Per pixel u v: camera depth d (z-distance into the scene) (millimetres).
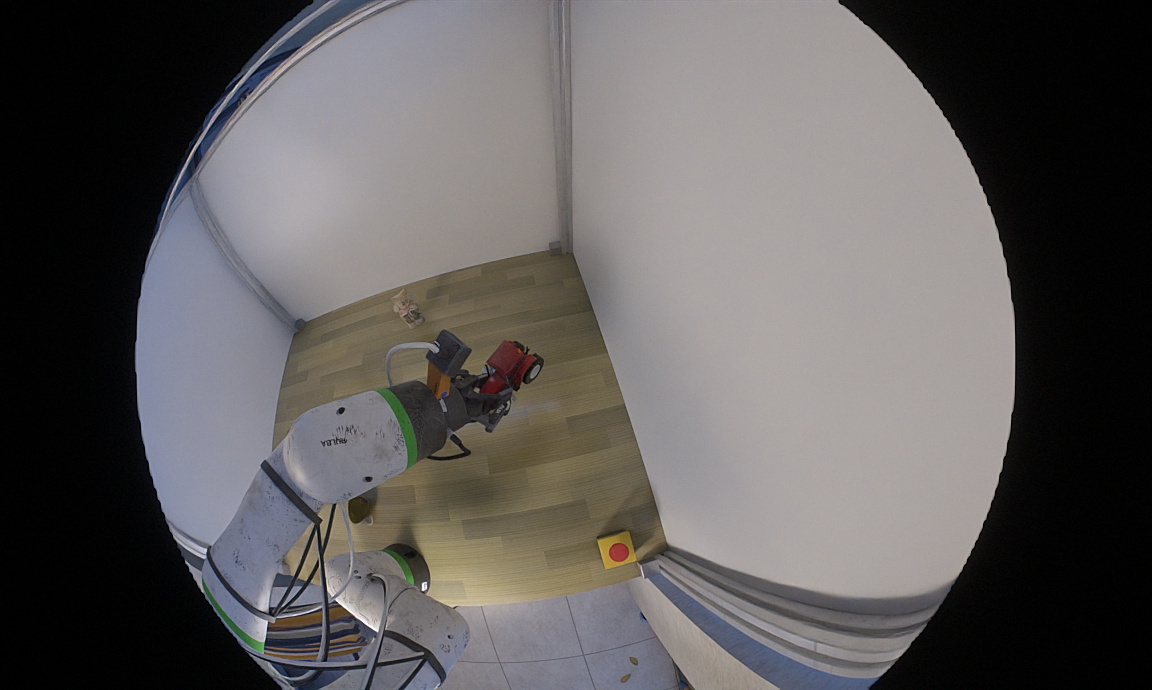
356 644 536
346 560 305
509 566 506
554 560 516
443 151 559
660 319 391
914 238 52
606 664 790
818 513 139
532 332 800
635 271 442
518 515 566
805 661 64
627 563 510
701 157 200
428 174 601
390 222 681
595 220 592
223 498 252
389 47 244
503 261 948
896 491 72
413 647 197
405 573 408
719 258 228
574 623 919
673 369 383
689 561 399
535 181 723
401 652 179
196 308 246
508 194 738
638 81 232
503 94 470
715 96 145
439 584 469
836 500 123
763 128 121
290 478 192
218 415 338
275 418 636
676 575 374
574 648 845
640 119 269
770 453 202
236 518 104
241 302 494
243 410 471
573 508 575
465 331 804
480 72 400
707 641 222
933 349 53
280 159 317
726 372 257
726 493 281
